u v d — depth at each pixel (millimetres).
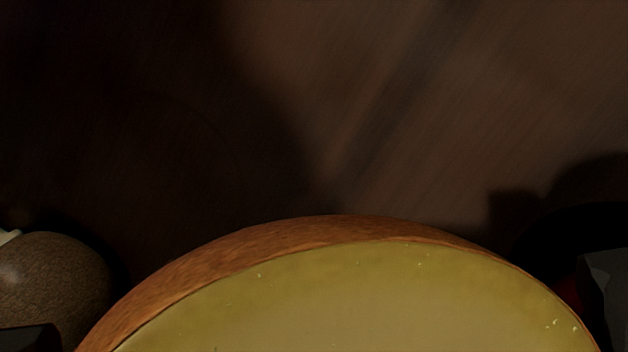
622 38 224
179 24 273
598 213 251
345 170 276
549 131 244
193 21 270
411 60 249
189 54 277
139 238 327
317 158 278
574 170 247
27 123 319
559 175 249
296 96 270
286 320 67
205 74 278
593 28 225
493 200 262
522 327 77
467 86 246
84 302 314
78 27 288
